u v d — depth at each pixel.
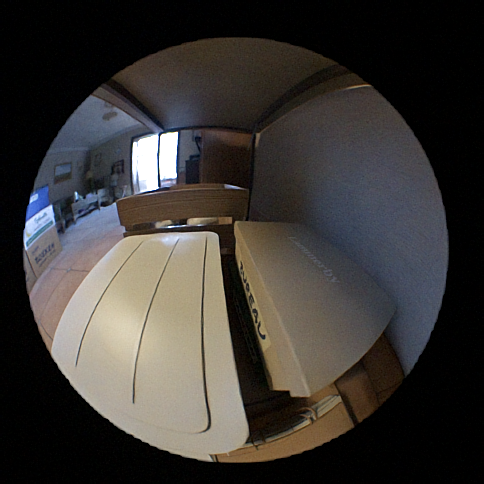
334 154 0.242
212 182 0.926
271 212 0.727
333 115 0.163
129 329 0.092
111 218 1.178
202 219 0.429
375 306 0.084
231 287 0.366
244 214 0.362
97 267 0.166
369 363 0.105
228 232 0.380
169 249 0.245
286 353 0.074
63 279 0.229
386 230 0.146
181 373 0.070
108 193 2.714
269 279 0.135
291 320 0.091
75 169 1.172
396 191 0.095
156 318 0.115
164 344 0.091
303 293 0.117
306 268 0.154
